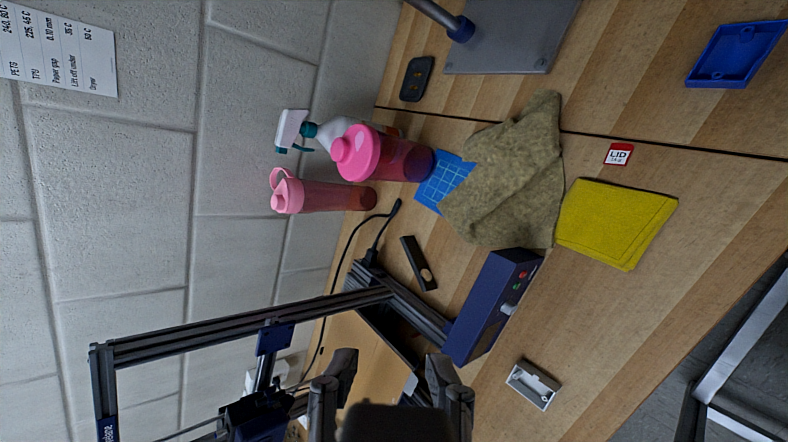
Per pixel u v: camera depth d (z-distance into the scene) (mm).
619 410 366
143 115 478
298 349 992
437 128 575
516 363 464
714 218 303
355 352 157
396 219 669
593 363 386
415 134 619
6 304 489
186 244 615
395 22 653
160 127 500
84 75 420
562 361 414
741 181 290
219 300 724
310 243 807
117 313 599
